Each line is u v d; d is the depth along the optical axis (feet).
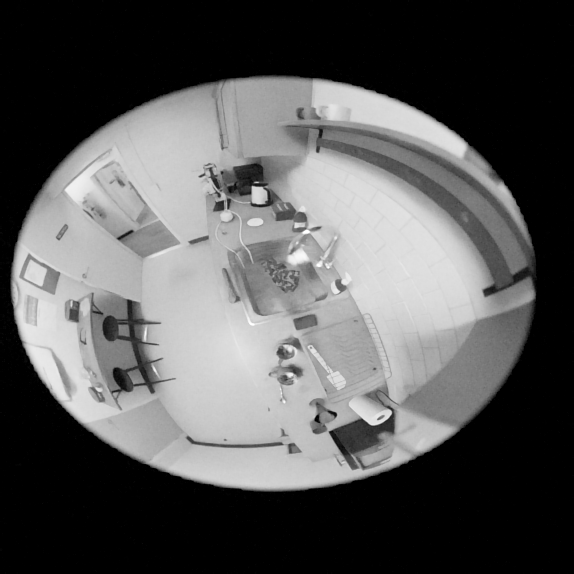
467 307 0.508
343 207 1.629
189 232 5.770
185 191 3.650
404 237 1.020
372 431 0.742
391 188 0.842
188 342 4.657
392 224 1.083
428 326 0.950
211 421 3.049
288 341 2.069
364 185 1.086
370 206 1.211
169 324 4.924
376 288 1.699
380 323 1.767
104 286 3.237
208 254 6.279
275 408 1.547
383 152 0.565
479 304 0.394
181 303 5.310
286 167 2.267
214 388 3.890
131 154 1.143
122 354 3.289
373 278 1.700
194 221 5.253
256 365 1.906
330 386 1.711
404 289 1.236
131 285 4.881
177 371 4.093
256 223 3.004
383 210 1.084
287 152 1.392
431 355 0.852
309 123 0.483
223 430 2.815
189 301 5.350
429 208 0.620
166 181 2.897
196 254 6.301
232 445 2.203
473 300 0.458
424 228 0.760
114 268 3.966
